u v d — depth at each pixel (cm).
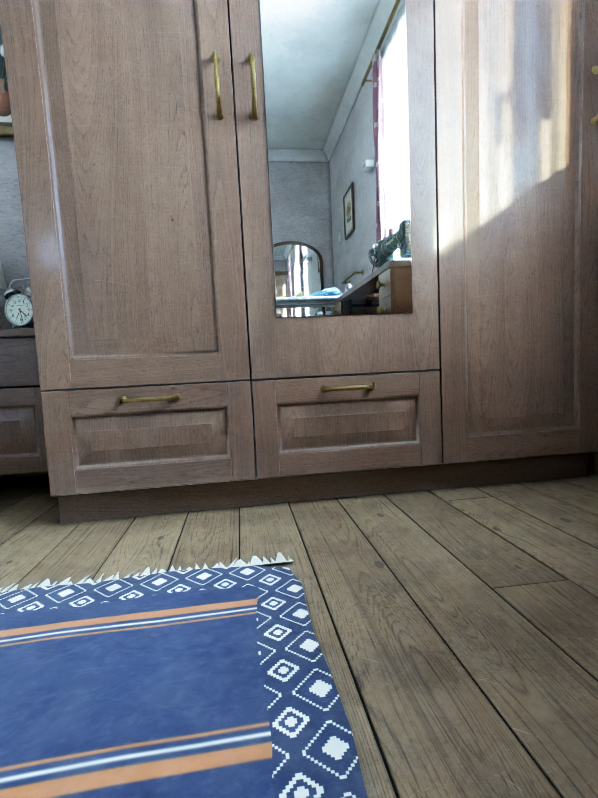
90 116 103.2
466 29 114.2
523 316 121.2
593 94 119.2
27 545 99.8
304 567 81.4
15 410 132.0
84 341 106.6
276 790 38.4
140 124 104.8
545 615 63.2
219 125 107.0
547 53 116.9
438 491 124.3
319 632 61.5
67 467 107.8
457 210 116.5
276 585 73.7
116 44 103.0
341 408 116.6
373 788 39.0
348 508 113.5
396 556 84.3
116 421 109.2
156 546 95.0
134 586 76.0
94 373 107.2
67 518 113.3
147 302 107.7
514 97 116.5
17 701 50.7
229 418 112.3
